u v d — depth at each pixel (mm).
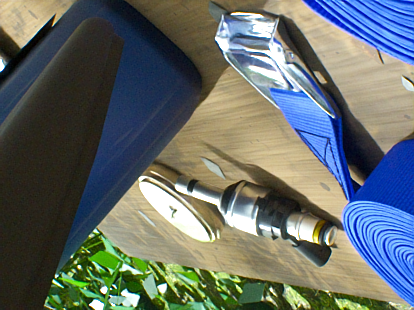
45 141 62
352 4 221
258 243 511
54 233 58
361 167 353
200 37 359
